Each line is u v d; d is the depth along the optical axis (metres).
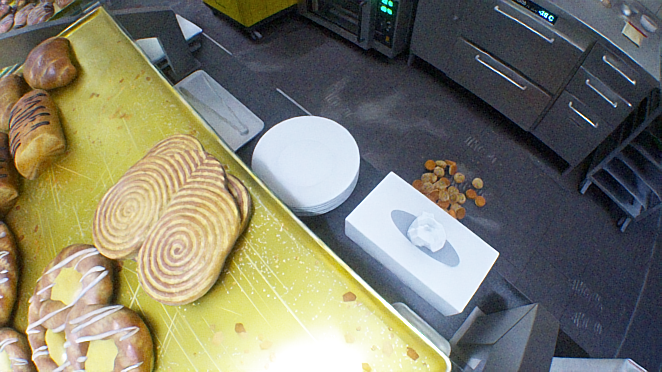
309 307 0.193
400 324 0.183
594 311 1.265
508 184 1.631
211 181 0.210
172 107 0.277
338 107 1.879
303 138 0.561
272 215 0.224
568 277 1.365
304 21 2.353
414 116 1.852
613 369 0.249
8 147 0.235
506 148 1.751
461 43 1.583
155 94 0.287
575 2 1.092
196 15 2.481
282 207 0.215
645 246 1.422
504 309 0.456
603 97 1.113
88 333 0.152
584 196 1.596
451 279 0.416
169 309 0.188
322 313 0.191
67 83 0.301
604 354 1.147
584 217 1.529
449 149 1.738
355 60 2.100
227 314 0.189
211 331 0.183
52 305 0.159
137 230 0.190
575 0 1.105
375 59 2.109
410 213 0.464
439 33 1.673
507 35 1.334
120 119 0.272
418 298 0.470
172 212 0.196
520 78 1.444
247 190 0.225
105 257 0.190
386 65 2.079
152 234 0.190
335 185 0.506
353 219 0.460
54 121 0.248
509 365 0.241
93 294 0.170
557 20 1.098
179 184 0.207
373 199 0.475
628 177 1.361
